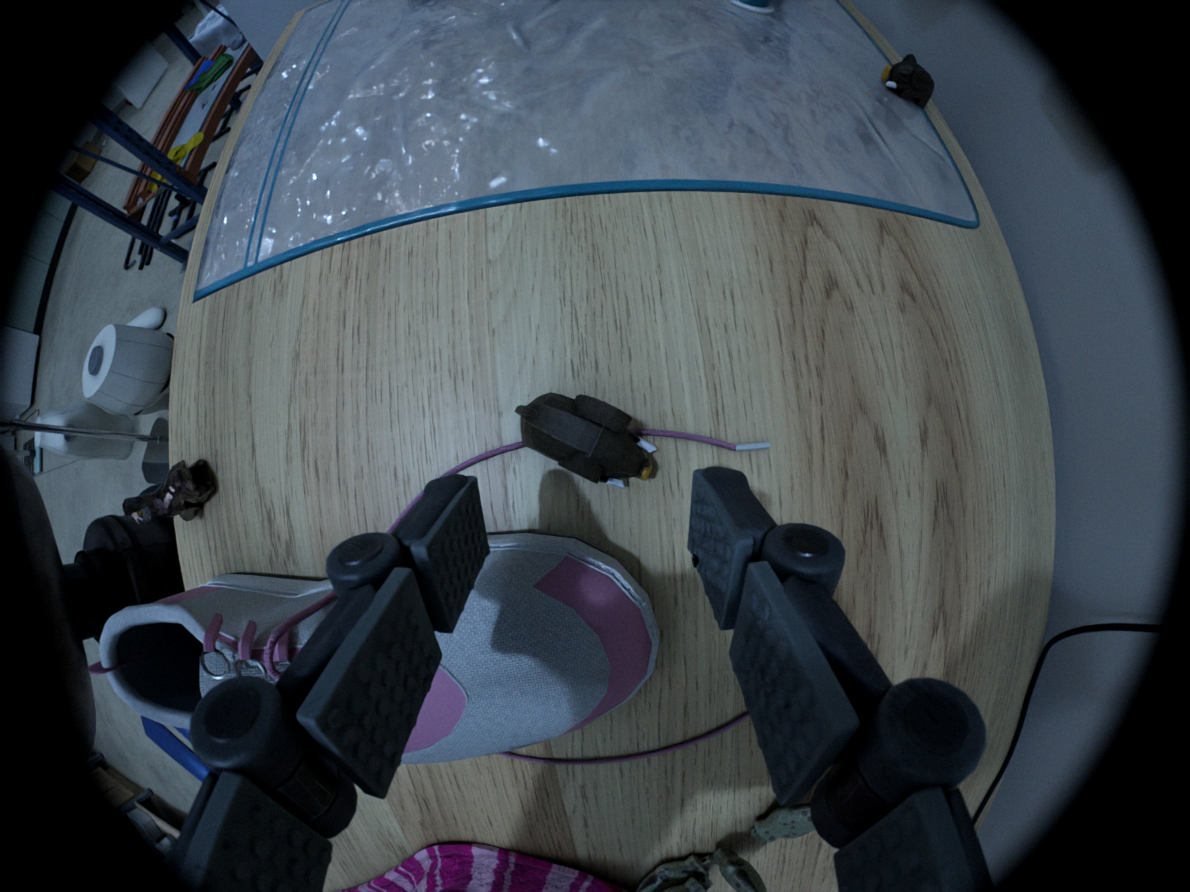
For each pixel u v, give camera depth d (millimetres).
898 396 181
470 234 181
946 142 198
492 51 190
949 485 179
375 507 172
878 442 179
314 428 173
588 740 168
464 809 163
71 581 185
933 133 198
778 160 188
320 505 171
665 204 184
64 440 581
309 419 174
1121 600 109
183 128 648
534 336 178
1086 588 148
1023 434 183
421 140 184
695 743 166
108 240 985
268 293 177
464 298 179
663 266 182
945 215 191
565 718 118
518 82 188
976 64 139
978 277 189
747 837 164
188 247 984
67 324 951
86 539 252
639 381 178
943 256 189
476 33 191
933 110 201
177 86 1061
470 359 177
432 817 161
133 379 646
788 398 179
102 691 838
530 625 119
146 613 90
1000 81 127
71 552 885
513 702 112
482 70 188
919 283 186
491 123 185
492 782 165
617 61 191
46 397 921
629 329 179
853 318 183
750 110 190
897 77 181
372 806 160
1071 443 174
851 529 176
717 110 189
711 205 185
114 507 918
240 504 170
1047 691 163
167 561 323
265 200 180
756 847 163
